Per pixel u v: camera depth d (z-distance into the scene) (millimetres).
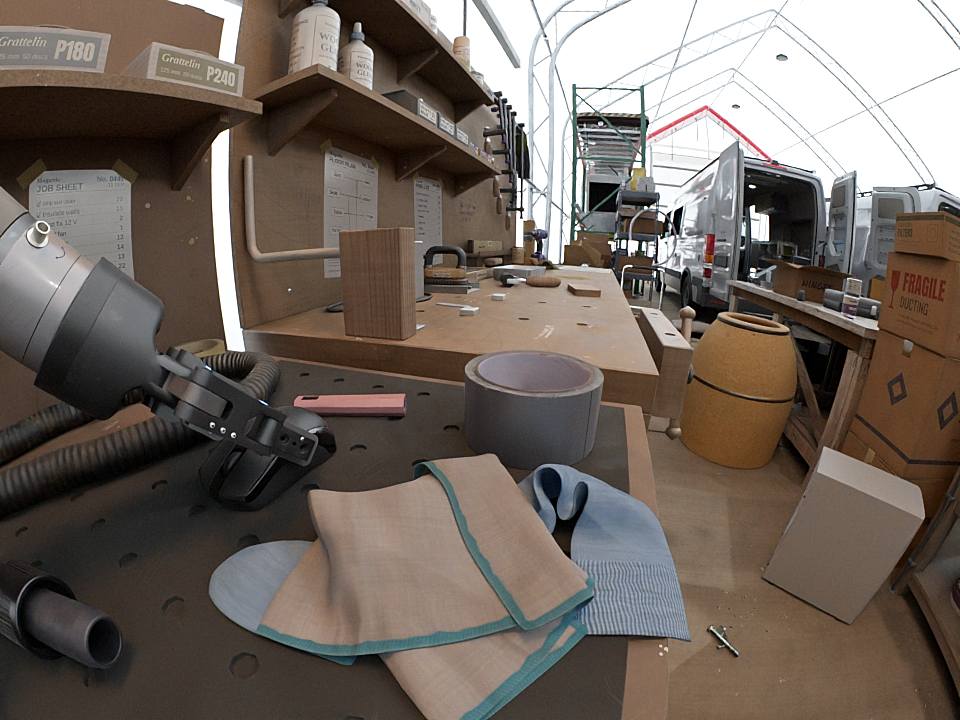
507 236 2150
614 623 131
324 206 712
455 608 132
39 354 95
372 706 99
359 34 523
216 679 95
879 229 2818
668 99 8502
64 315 100
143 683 81
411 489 181
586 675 111
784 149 8823
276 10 427
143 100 229
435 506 176
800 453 1542
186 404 132
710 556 1126
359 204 823
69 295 102
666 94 8168
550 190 4184
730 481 1545
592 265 4058
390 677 112
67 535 138
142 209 357
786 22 4075
